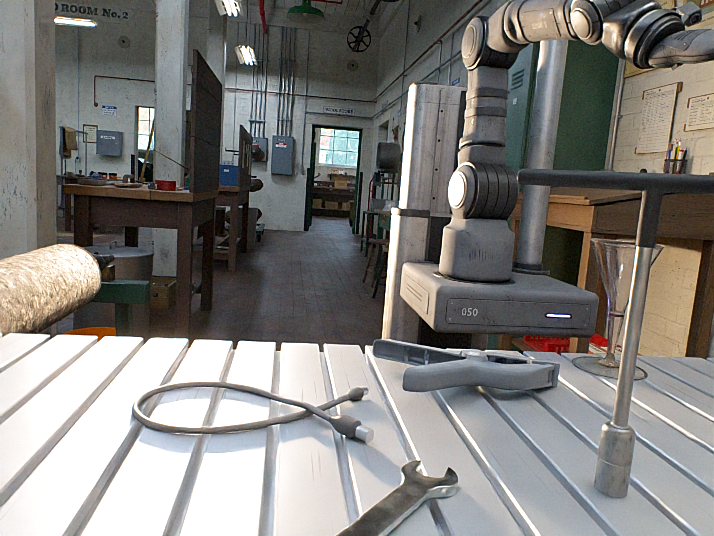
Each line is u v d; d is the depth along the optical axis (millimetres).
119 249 2746
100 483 401
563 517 394
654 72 2505
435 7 6552
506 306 932
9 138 2143
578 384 681
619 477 422
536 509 401
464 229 980
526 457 480
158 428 477
